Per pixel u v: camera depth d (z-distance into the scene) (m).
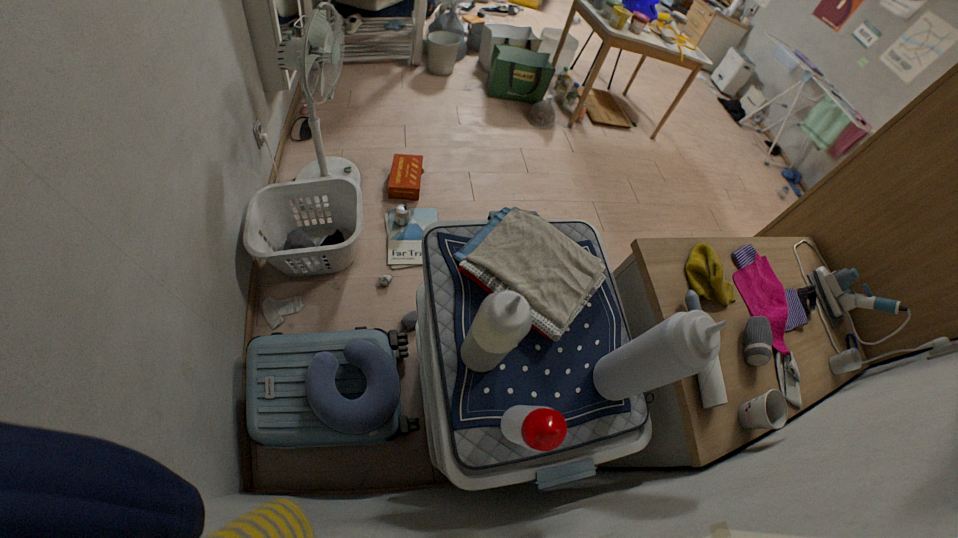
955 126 0.401
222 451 0.825
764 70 2.713
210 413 0.808
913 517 0.116
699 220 1.927
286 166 1.606
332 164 1.602
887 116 1.637
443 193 1.668
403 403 1.203
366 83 2.005
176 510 0.209
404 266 1.451
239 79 1.042
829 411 0.459
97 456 0.154
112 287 0.480
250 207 1.162
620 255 1.674
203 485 0.677
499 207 1.682
